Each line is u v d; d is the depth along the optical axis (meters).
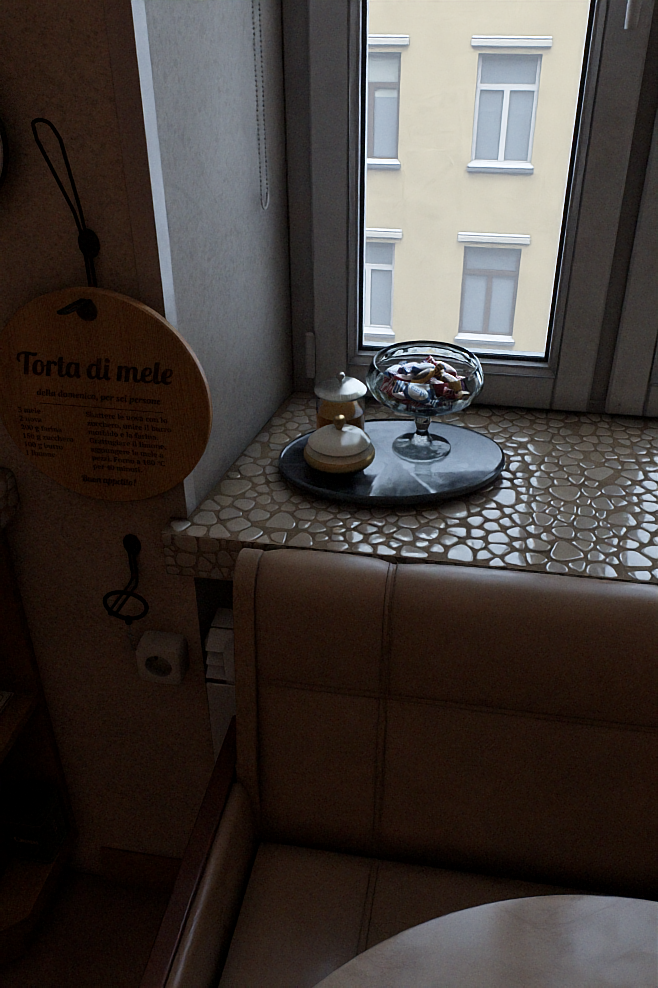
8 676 1.454
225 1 1.095
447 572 1.095
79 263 1.069
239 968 1.113
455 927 0.852
